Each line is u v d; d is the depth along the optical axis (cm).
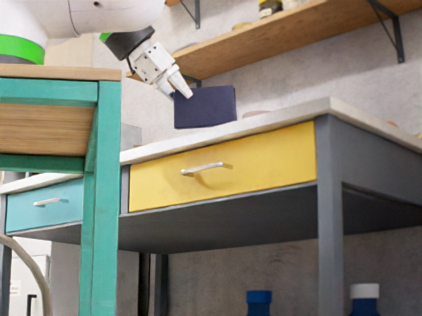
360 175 111.8
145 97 245.4
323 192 106.2
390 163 119.3
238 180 122.3
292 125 113.9
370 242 162.7
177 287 217.5
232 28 195.4
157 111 238.9
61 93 80.0
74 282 210.5
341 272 103.4
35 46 98.1
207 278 207.5
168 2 237.6
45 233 179.3
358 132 113.5
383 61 166.3
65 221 164.7
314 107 108.0
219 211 136.4
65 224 164.9
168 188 137.2
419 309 147.7
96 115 81.7
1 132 104.2
